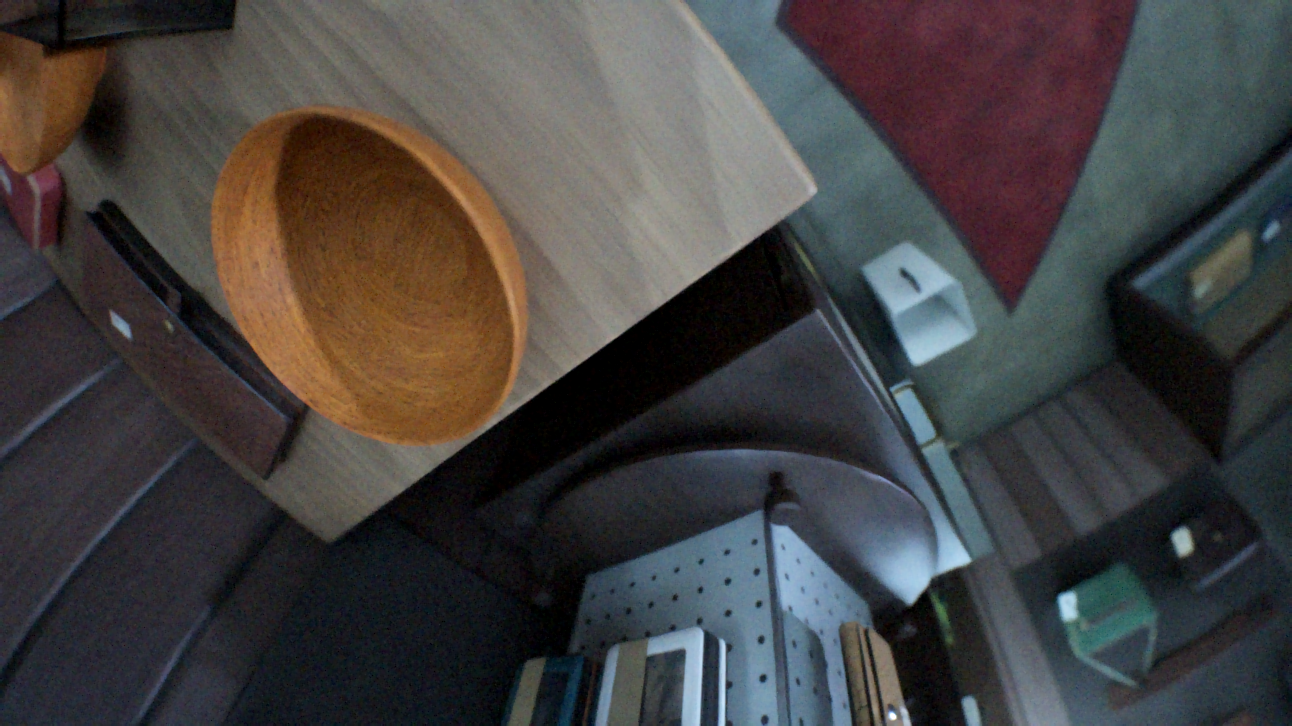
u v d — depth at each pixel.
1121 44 0.654
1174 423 0.808
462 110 0.144
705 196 0.151
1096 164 0.811
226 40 0.132
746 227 0.155
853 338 0.600
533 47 0.131
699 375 0.345
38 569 0.142
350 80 0.140
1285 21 0.425
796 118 0.891
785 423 0.353
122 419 0.241
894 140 0.878
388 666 0.314
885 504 0.321
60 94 0.101
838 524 0.339
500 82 0.138
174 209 0.176
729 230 0.156
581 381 0.550
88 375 0.227
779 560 0.301
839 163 0.927
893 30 0.763
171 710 0.172
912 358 0.901
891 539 0.344
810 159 0.932
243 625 0.248
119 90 0.142
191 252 0.189
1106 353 1.058
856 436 0.352
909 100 0.830
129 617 0.183
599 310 0.180
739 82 0.132
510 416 0.605
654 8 0.122
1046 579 0.853
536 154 0.150
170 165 0.163
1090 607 0.669
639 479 0.333
